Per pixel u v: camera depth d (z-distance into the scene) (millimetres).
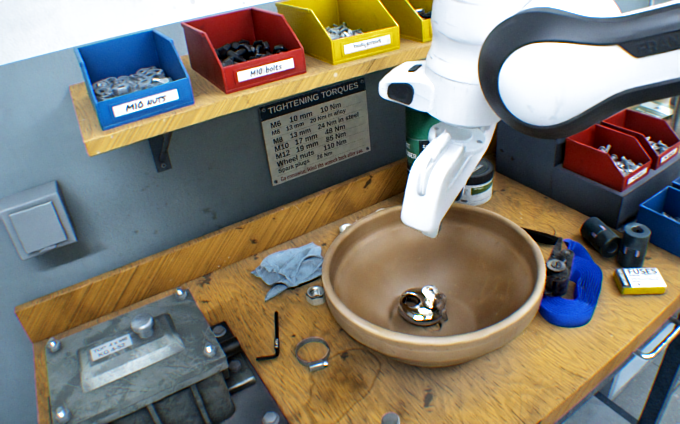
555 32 324
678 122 1244
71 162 690
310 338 688
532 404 562
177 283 821
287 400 605
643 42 300
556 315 658
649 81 311
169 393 500
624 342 625
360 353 666
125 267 767
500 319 637
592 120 343
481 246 724
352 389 613
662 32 293
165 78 553
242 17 660
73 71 650
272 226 887
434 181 473
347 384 621
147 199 774
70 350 540
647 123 958
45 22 609
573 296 714
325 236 922
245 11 659
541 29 329
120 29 666
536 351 634
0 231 663
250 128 831
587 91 327
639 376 1515
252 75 539
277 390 620
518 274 654
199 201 826
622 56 311
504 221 693
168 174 780
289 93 559
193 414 538
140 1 667
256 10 646
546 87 334
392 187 1012
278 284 806
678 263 747
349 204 966
